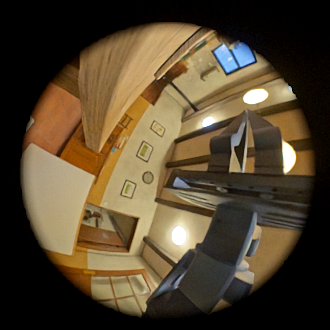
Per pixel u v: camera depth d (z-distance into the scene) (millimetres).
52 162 598
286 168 523
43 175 511
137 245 2106
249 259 774
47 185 520
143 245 2207
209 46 1410
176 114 3348
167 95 3136
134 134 2303
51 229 435
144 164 2441
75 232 567
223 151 73
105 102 73
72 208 627
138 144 2363
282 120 1011
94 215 3288
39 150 516
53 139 815
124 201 2052
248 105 1647
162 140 2854
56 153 1035
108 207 1815
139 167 2350
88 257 1241
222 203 58
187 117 3213
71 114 950
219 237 51
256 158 51
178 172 104
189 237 1546
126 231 2998
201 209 1518
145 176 2416
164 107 2997
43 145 659
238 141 75
